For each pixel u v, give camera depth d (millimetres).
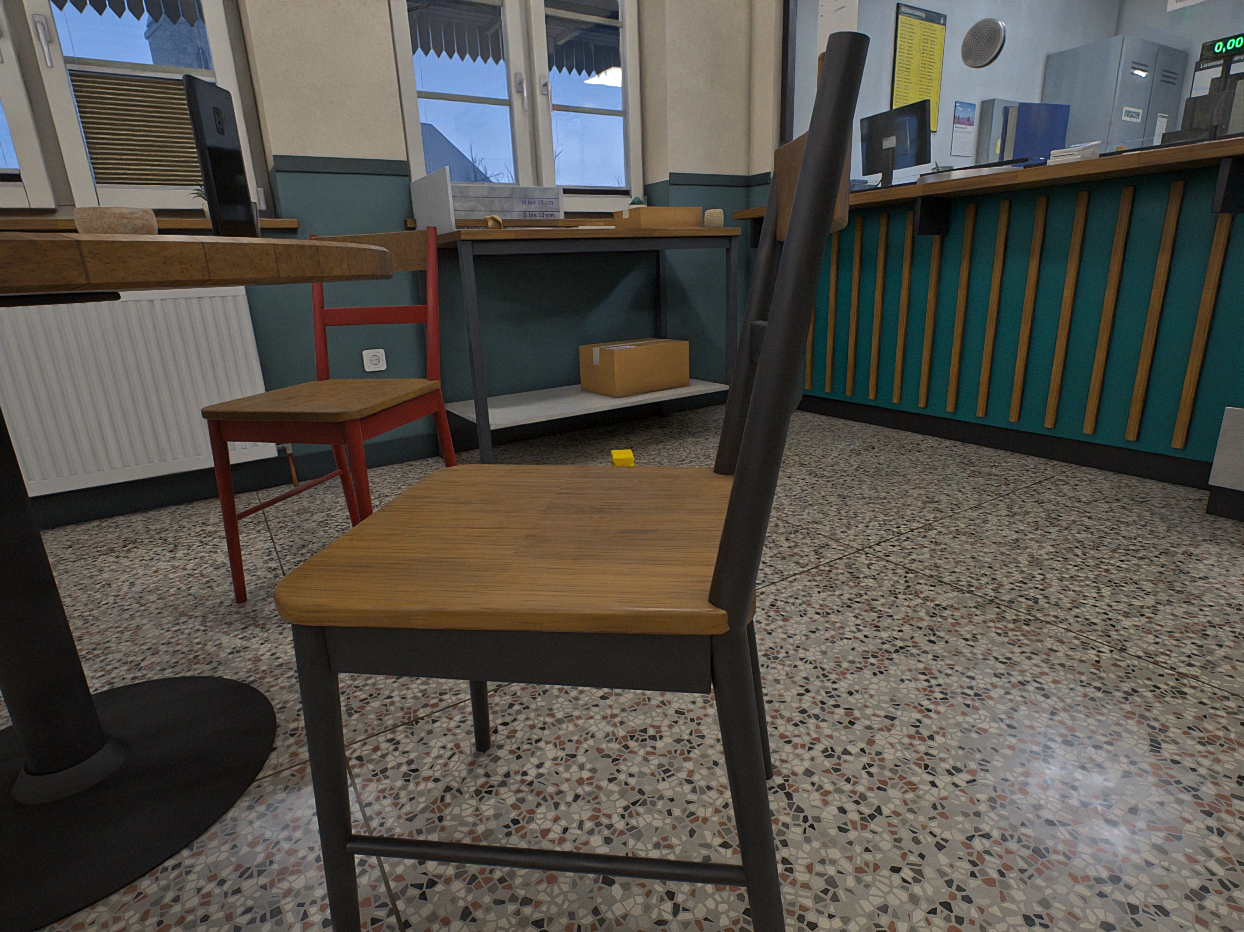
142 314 2029
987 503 1934
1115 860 789
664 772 959
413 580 557
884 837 835
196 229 2124
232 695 1159
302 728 1090
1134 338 2025
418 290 2544
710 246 2573
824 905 750
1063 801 877
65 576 1724
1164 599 1365
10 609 865
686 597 507
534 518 686
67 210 2106
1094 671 1143
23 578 870
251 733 1059
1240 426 1674
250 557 1791
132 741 1033
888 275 2695
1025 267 2250
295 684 1212
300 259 645
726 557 478
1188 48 4428
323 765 580
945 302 2512
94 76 2040
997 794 893
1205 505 1845
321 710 566
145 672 1272
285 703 1158
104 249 488
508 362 2806
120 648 1362
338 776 590
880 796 898
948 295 2497
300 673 558
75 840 859
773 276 736
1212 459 1919
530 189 2656
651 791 925
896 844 824
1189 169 1843
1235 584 1412
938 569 1541
